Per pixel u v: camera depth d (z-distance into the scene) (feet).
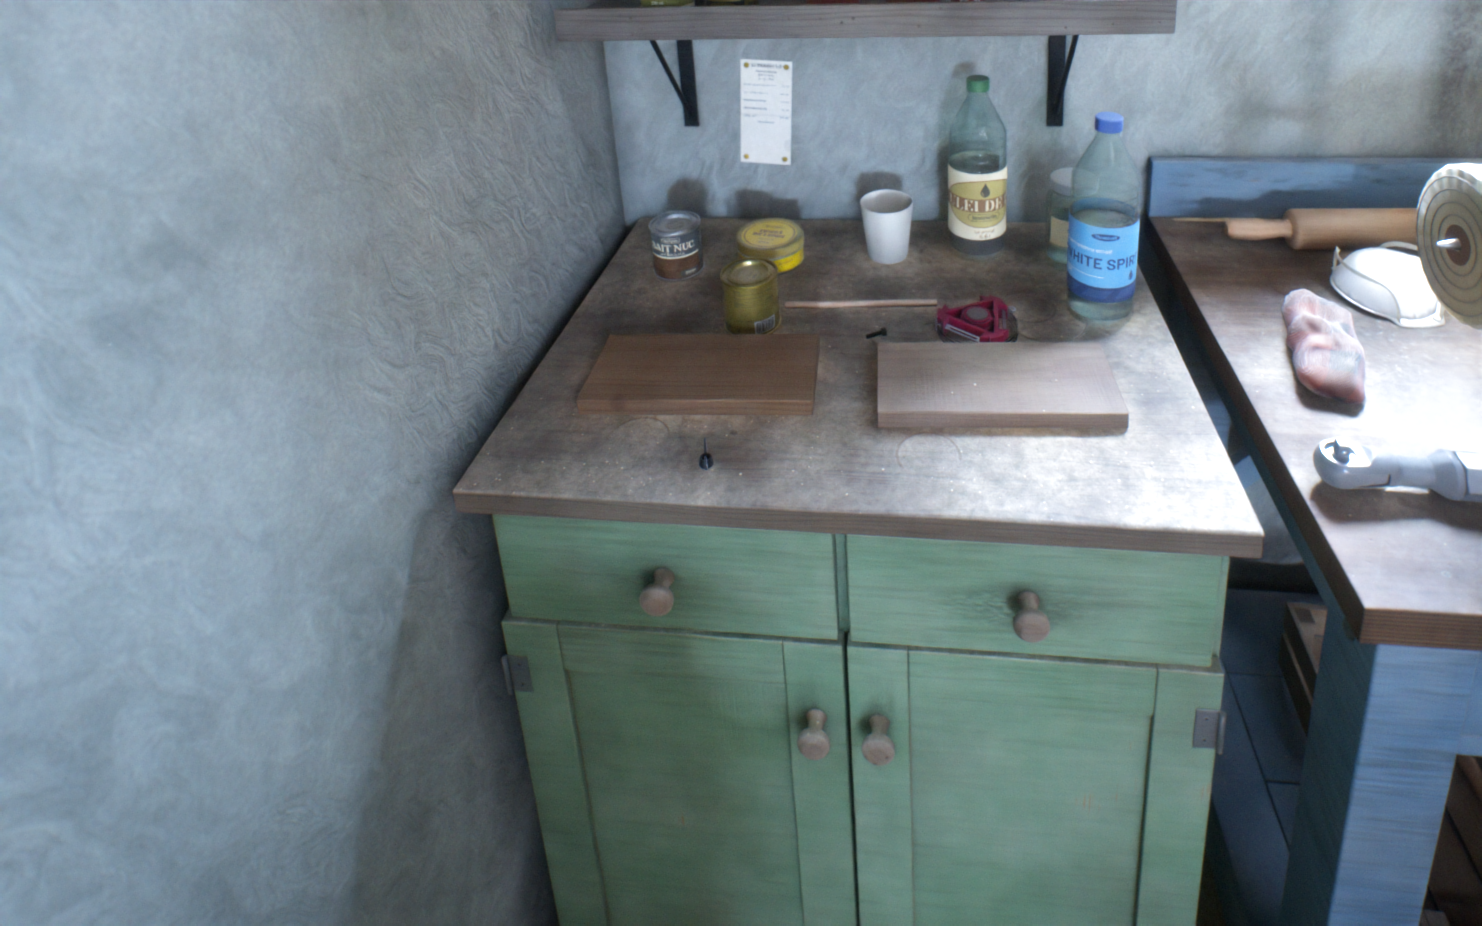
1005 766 2.866
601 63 4.218
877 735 2.746
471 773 2.960
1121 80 4.008
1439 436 2.644
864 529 2.550
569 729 3.013
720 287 3.782
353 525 2.369
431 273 2.754
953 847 3.002
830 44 4.118
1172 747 2.728
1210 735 2.691
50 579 1.552
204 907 1.872
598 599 2.824
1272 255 3.720
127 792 1.696
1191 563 2.521
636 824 3.153
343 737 2.319
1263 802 3.681
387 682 2.509
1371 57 3.850
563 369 3.262
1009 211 4.259
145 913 1.732
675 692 2.941
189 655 1.841
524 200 3.396
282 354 2.115
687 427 2.922
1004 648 2.690
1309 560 2.725
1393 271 3.274
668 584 2.727
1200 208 4.067
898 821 2.959
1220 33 3.895
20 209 1.508
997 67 4.057
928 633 2.707
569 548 2.775
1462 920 3.250
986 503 2.549
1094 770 2.827
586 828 3.151
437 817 2.754
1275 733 3.949
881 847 3.005
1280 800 3.686
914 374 3.043
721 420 2.949
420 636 2.673
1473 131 3.893
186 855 1.828
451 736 2.840
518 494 2.667
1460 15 3.757
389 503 2.527
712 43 4.183
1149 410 2.906
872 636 2.737
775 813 3.054
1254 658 4.296
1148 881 2.907
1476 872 3.409
